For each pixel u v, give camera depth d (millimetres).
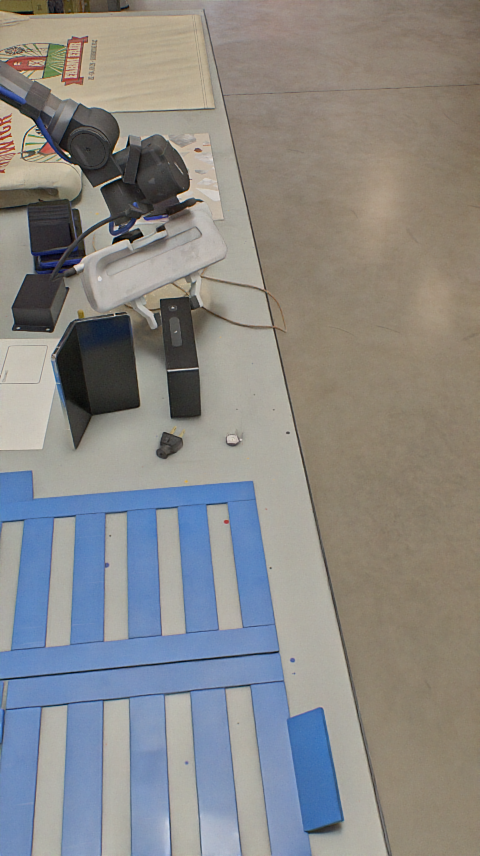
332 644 798
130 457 973
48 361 1095
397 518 2036
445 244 2923
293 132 3546
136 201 1000
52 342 1124
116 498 922
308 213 3068
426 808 1542
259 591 836
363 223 3020
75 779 700
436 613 1843
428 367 2445
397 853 1485
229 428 1008
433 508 2059
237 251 1288
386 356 2480
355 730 737
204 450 982
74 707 746
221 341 1129
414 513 2047
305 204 3114
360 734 734
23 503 916
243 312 1176
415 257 2863
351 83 3920
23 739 725
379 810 689
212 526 900
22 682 763
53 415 1023
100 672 771
